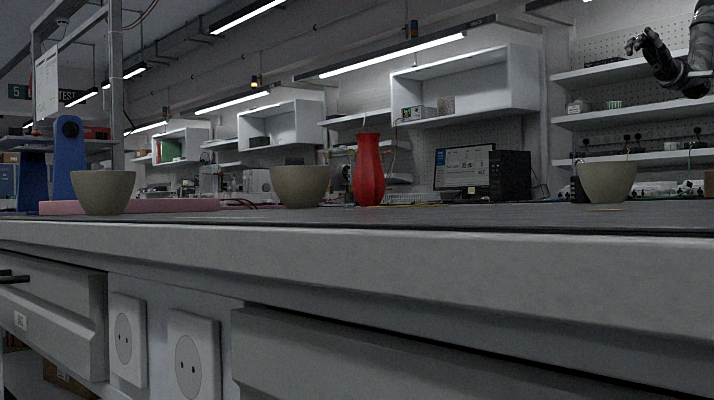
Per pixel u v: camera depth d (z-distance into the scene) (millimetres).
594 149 3991
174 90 8842
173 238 452
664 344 215
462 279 240
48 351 815
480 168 4433
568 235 206
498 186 4093
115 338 630
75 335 717
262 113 6824
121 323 616
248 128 7024
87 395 2200
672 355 213
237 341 418
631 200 2975
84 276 686
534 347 256
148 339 586
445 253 246
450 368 270
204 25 7231
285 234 336
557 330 248
